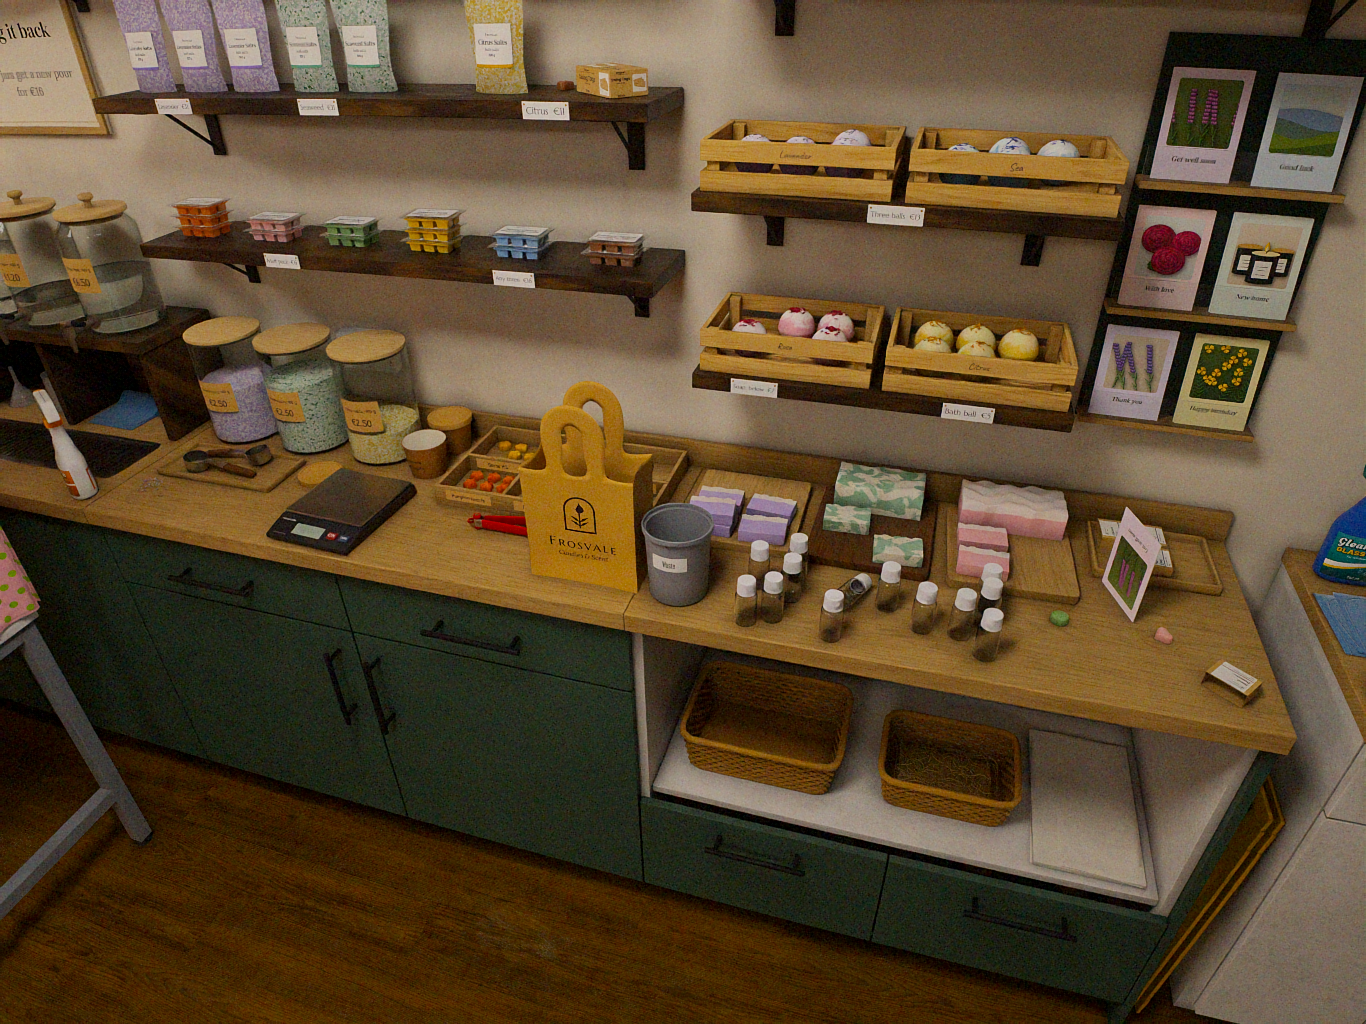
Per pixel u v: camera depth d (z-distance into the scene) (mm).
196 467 1829
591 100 1331
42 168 1949
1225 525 1564
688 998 1781
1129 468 1578
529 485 1430
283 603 1737
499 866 2052
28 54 1783
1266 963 1494
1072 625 1394
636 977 1820
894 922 1710
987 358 1325
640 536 1475
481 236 1706
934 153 1191
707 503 1602
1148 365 1447
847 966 1832
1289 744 1192
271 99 1469
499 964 1847
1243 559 1605
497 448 1908
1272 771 1486
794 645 1368
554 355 1816
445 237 1595
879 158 1216
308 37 1466
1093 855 1575
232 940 1893
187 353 1974
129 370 2190
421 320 1867
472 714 1747
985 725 1750
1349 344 1355
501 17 1363
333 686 1766
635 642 1521
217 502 1754
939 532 1623
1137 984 1599
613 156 1551
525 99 1356
